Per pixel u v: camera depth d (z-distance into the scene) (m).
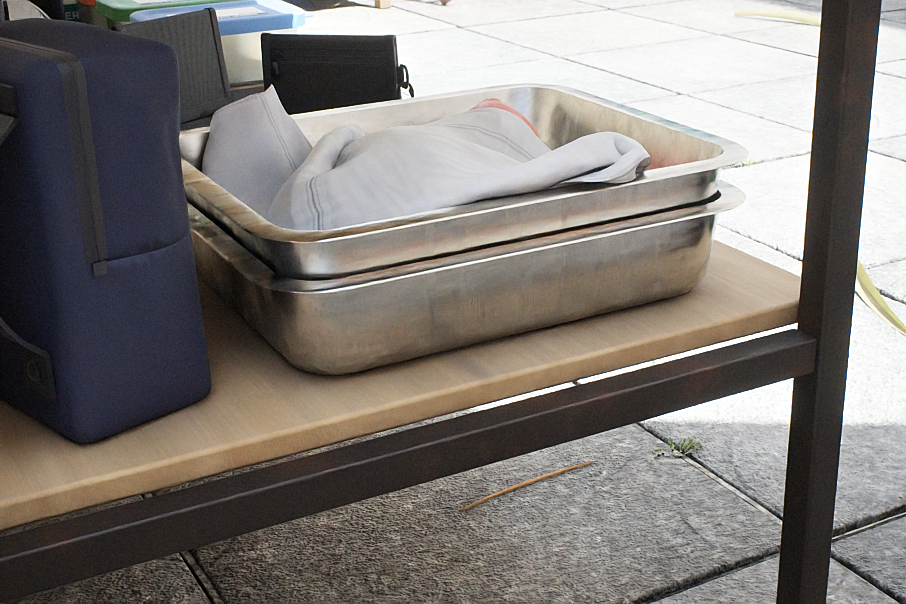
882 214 1.954
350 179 0.764
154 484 0.660
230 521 0.662
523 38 3.314
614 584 1.081
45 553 0.619
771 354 0.807
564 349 0.774
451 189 0.734
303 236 0.686
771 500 1.202
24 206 0.634
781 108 2.572
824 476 0.860
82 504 0.645
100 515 0.644
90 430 0.667
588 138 0.753
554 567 1.106
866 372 1.449
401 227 0.698
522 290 0.770
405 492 1.228
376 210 0.749
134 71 0.634
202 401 0.721
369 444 0.706
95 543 0.630
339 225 0.757
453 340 0.762
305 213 0.771
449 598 1.067
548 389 1.425
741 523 1.163
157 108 0.648
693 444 1.298
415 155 0.764
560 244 0.751
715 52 3.092
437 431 0.718
